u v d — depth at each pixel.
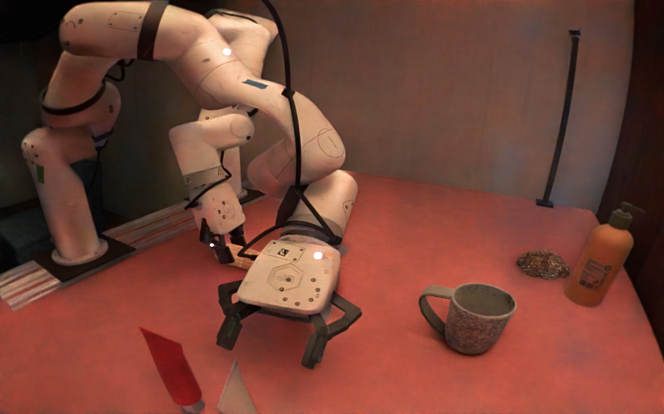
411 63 1.416
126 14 0.313
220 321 0.514
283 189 0.454
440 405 0.368
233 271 0.663
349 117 1.651
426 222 0.940
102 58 0.442
